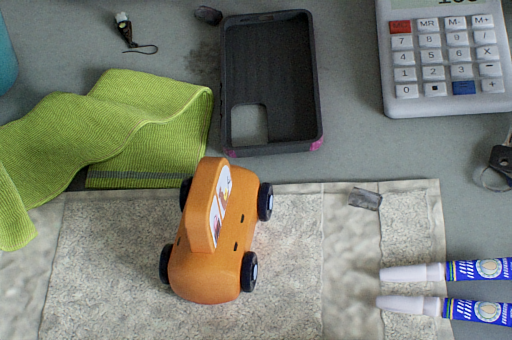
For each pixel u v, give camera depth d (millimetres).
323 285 738
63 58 917
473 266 718
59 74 904
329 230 767
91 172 823
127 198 805
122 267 765
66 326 738
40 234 792
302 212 780
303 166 813
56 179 819
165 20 934
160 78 870
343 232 765
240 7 935
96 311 743
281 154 822
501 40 855
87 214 799
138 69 899
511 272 714
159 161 826
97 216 797
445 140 815
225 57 892
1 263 778
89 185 818
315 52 872
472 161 799
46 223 798
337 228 767
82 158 824
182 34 921
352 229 765
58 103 857
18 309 751
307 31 902
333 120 839
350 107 846
